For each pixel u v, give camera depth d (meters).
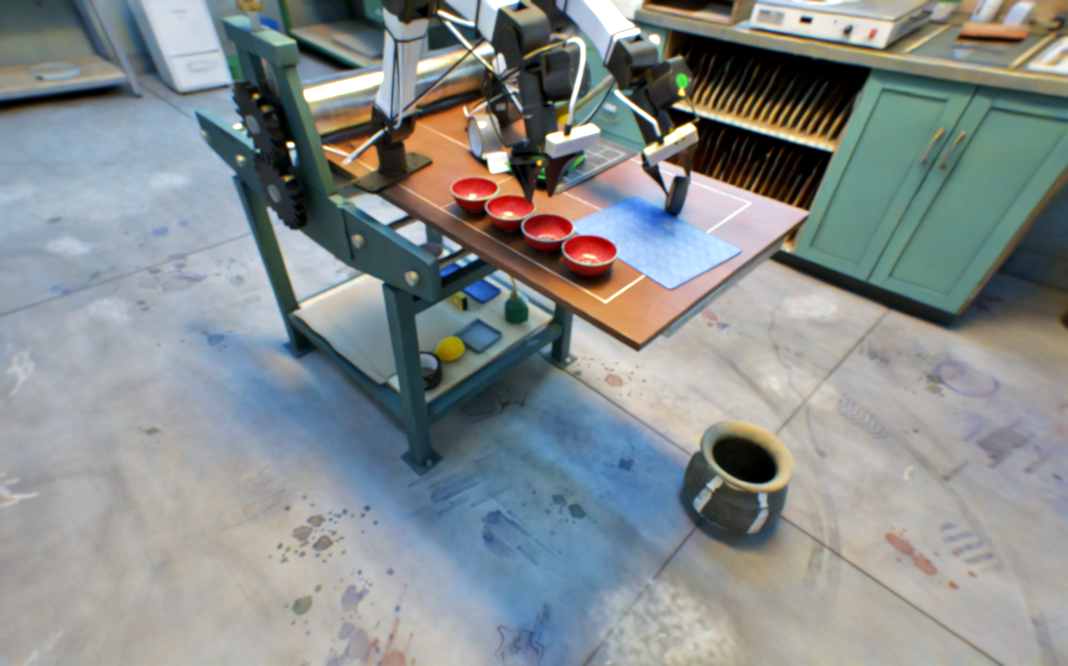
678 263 1.061
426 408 1.626
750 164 2.557
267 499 1.674
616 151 1.425
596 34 1.129
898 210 2.160
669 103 1.057
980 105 1.897
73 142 3.346
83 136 3.409
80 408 1.926
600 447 1.823
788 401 1.991
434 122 1.548
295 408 1.928
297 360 2.100
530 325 1.960
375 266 1.344
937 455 1.843
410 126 1.227
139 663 1.376
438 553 1.553
